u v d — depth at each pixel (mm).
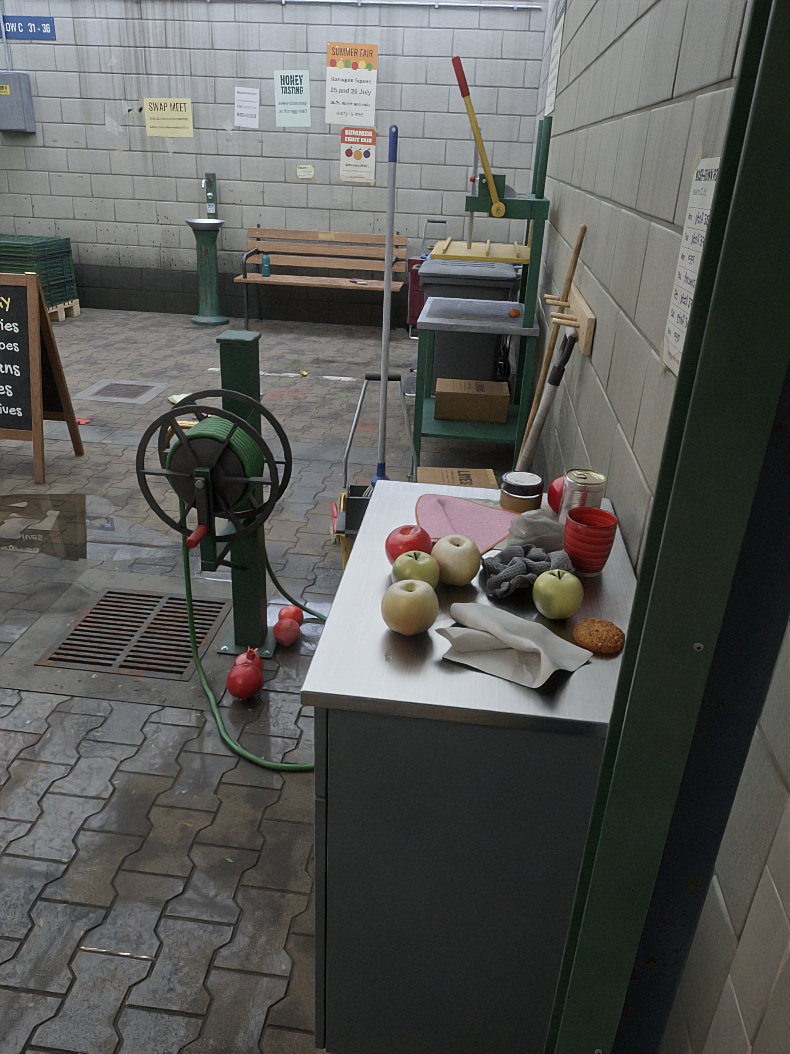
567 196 3238
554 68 4650
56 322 7055
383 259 7186
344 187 6966
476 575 1335
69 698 2348
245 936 1665
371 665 1090
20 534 3293
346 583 1293
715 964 838
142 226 7313
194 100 6814
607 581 1334
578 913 724
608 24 2399
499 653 1126
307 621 2779
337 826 1147
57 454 4136
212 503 2053
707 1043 840
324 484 3917
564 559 1272
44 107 6979
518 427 3887
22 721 2247
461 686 1056
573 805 1079
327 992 1308
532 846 1119
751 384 468
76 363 5812
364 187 6948
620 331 1745
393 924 1220
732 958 795
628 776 600
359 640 1145
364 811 1129
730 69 1076
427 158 6789
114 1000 1529
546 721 1007
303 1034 1486
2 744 2159
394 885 1184
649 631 545
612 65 2240
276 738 2225
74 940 1640
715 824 671
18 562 3078
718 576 522
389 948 1245
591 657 1129
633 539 1425
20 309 3601
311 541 3343
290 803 2007
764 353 459
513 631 1126
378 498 1613
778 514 550
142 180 7142
